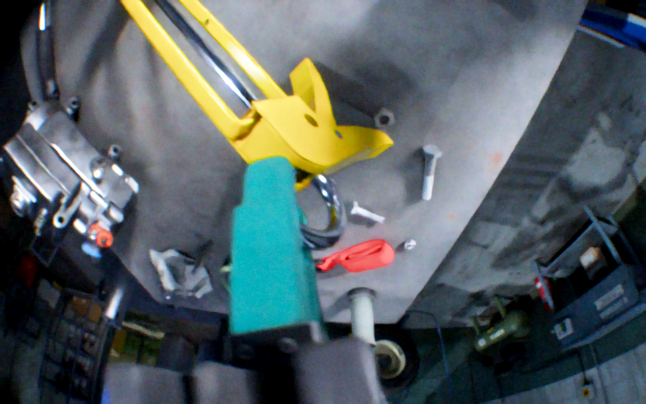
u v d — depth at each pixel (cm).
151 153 22.4
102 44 9.2
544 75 19.0
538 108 96.2
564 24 13.7
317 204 33.3
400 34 17.0
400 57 18.8
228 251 39.8
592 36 58.7
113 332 225.8
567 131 104.6
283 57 17.7
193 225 33.7
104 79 12.5
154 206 29.2
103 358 195.1
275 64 18.2
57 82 8.3
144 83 15.3
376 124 23.7
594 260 163.0
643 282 102.9
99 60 10.4
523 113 23.2
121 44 10.6
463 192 33.1
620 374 133.1
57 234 12.3
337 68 19.4
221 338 260.2
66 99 11.0
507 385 280.0
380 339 263.1
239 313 5.9
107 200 17.5
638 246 135.6
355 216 35.7
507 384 280.5
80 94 11.9
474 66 19.3
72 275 180.1
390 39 17.4
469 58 18.7
